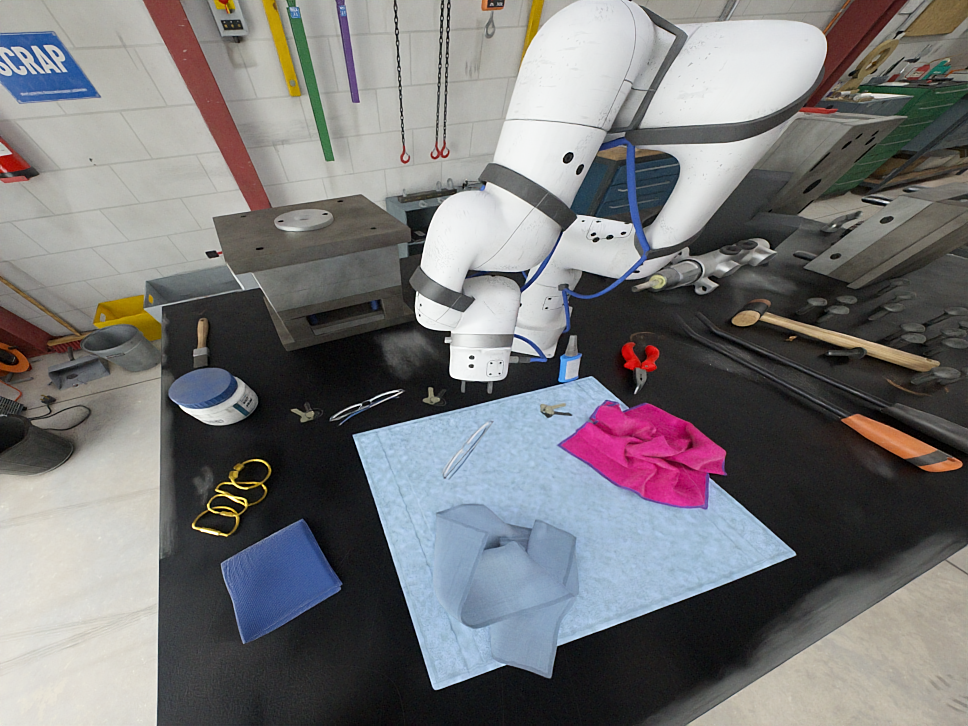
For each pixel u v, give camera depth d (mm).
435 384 574
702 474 434
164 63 1284
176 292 2078
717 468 439
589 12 180
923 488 415
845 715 830
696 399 528
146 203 1655
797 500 411
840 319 654
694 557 368
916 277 747
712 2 1762
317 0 1281
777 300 707
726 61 204
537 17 1541
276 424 527
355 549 391
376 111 1659
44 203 1519
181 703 304
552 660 313
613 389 550
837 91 2525
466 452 446
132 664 955
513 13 1517
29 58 1165
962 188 642
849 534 381
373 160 1852
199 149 1546
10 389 1787
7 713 894
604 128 223
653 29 209
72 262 1768
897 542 373
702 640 321
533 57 202
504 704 295
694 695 295
